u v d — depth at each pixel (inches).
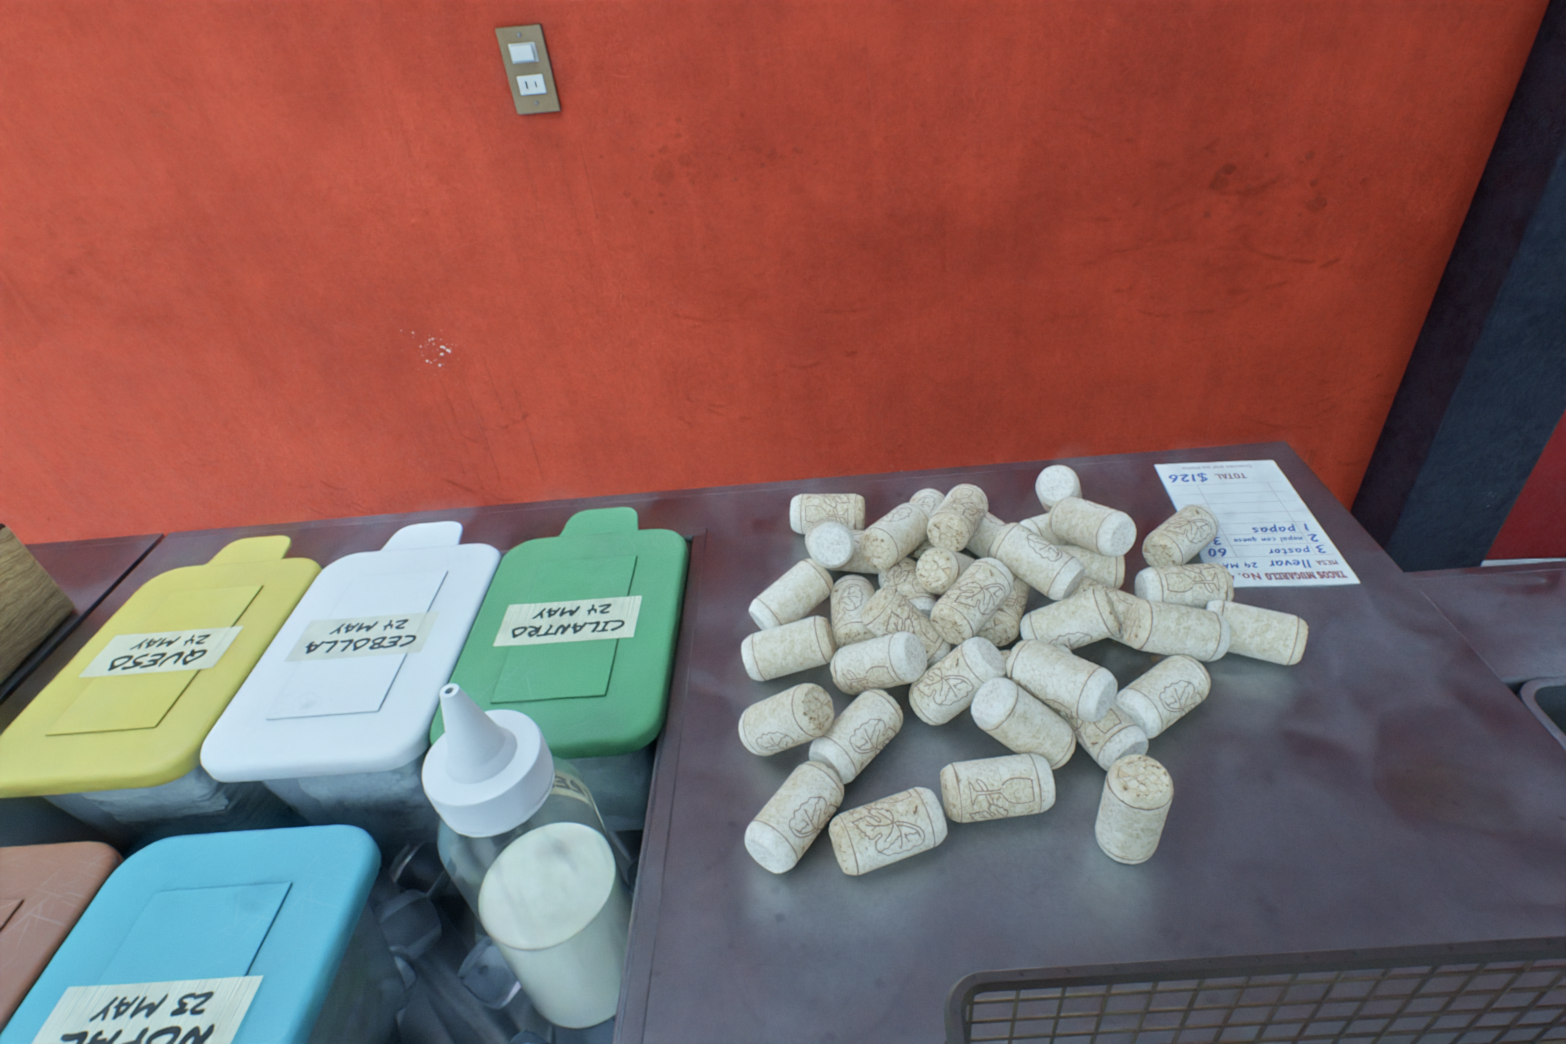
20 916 13.25
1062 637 15.71
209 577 20.06
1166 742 14.63
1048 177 51.02
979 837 13.50
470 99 50.05
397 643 17.48
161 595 19.66
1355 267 53.32
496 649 17.20
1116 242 53.21
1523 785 13.39
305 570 19.95
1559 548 65.95
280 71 49.65
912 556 18.97
